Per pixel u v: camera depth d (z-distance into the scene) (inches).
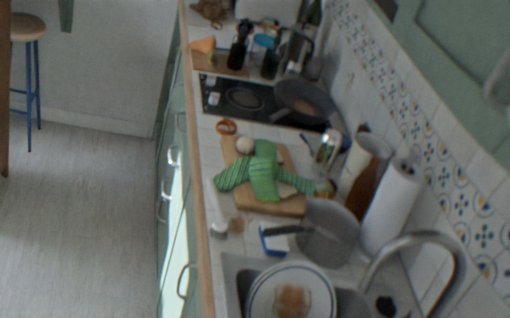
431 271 47.96
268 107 74.86
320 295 50.76
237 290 49.73
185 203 73.09
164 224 88.90
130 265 102.15
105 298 95.76
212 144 67.45
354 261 53.52
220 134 69.28
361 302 50.17
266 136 69.68
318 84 82.01
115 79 128.49
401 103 57.43
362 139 59.91
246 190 59.59
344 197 60.58
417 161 52.84
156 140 124.23
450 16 32.65
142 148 131.55
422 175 48.75
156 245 95.92
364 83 67.94
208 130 69.81
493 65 28.73
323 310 51.10
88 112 134.86
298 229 50.55
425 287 48.61
